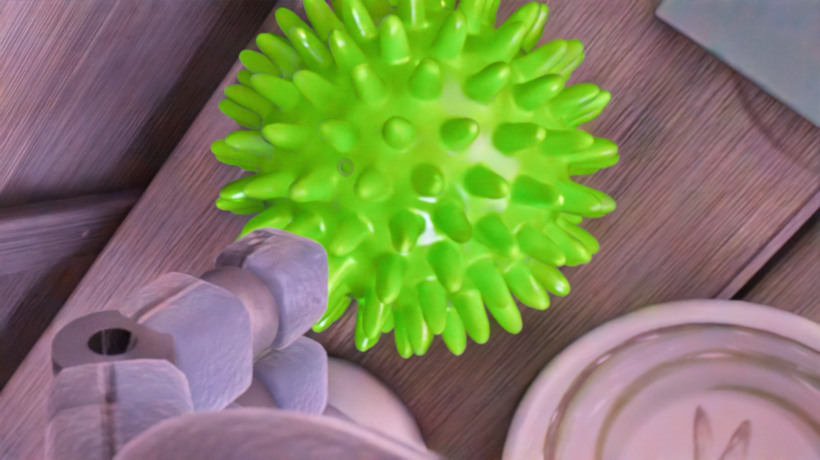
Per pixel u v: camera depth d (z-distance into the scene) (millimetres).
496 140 187
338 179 195
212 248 305
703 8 214
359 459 68
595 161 204
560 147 187
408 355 211
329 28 212
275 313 145
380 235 193
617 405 221
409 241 181
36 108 282
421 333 201
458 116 188
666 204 224
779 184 209
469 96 189
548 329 241
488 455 250
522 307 246
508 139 184
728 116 216
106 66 303
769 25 205
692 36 216
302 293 149
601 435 224
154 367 122
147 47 310
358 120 194
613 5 232
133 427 111
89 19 269
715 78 218
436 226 188
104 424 112
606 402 222
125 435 110
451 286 182
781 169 208
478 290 200
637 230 228
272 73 225
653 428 217
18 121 281
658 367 215
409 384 265
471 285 198
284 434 72
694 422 212
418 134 188
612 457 223
